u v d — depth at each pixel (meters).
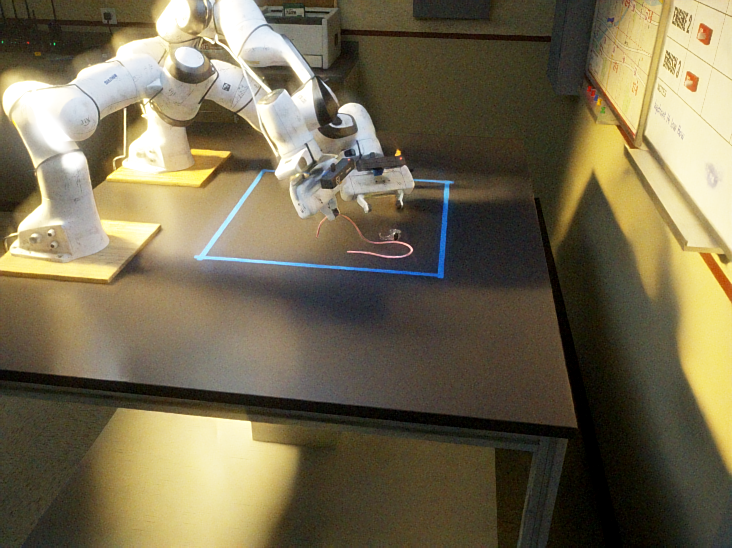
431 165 2.244
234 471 1.943
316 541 1.735
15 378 1.263
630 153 1.786
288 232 1.784
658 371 1.696
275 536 1.747
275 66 3.486
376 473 1.942
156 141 2.095
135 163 2.159
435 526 1.781
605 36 2.526
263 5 3.764
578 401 2.564
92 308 1.446
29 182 3.895
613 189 2.288
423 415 1.169
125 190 2.024
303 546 1.721
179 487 1.888
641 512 1.748
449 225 1.833
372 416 1.186
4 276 1.562
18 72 3.583
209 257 1.655
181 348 1.322
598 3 2.685
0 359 1.284
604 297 2.304
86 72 1.547
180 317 1.419
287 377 1.246
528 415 1.162
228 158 2.281
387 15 3.717
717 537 1.261
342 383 1.232
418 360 1.296
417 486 1.901
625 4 2.257
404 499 1.859
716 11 1.453
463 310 1.456
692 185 1.520
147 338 1.350
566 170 3.221
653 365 1.738
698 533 1.379
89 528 1.762
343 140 1.802
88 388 1.249
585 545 2.017
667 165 1.690
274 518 1.798
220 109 3.537
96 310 1.439
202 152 2.291
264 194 2.009
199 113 3.563
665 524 1.570
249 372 1.258
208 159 2.230
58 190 1.549
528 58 3.729
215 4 1.712
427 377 1.251
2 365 1.268
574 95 3.154
